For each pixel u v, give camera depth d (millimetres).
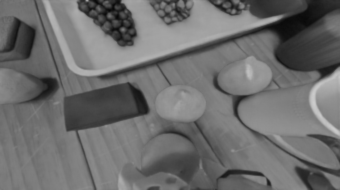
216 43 211
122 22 186
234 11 222
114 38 192
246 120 144
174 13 208
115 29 196
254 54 211
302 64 177
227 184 54
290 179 147
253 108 131
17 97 142
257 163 153
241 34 210
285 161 154
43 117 171
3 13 242
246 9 222
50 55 208
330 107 114
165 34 220
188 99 110
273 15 237
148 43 213
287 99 98
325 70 200
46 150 157
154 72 197
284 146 112
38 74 195
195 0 253
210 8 245
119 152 156
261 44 218
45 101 179
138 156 155
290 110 94
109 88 134
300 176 148
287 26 234
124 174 86
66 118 121
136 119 171
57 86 188
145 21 231
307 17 235
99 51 207
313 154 157
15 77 138
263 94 130
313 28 151
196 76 195
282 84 191
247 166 152
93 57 202
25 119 170
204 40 172
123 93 132
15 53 188
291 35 226
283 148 112
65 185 144
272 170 150
